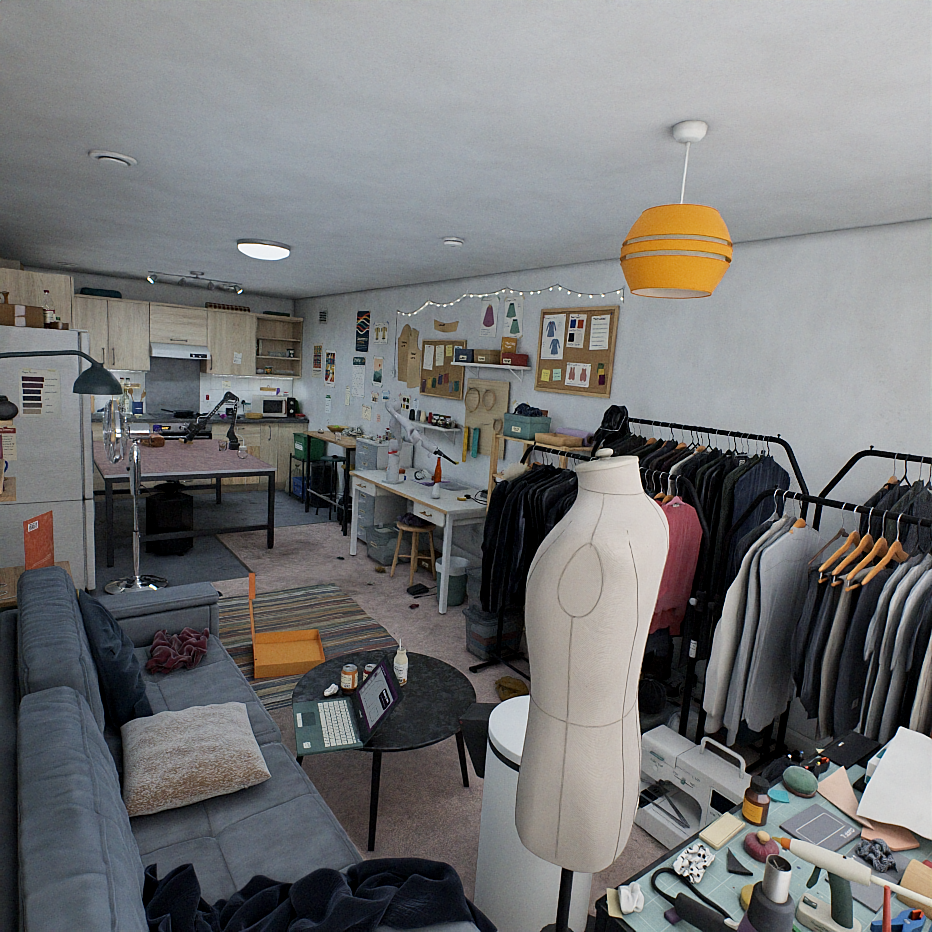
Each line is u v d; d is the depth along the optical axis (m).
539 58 1.397
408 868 1.350
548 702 1.104
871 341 2.604
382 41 1.371
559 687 1.078
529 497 2.931
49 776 1.235
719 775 2.195
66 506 3.957
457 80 1.533
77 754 1.315
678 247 1.621
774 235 2.859
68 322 4.291
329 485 6.966
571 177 2.225
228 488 7.331
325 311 7.130
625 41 1.301
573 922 1.721
